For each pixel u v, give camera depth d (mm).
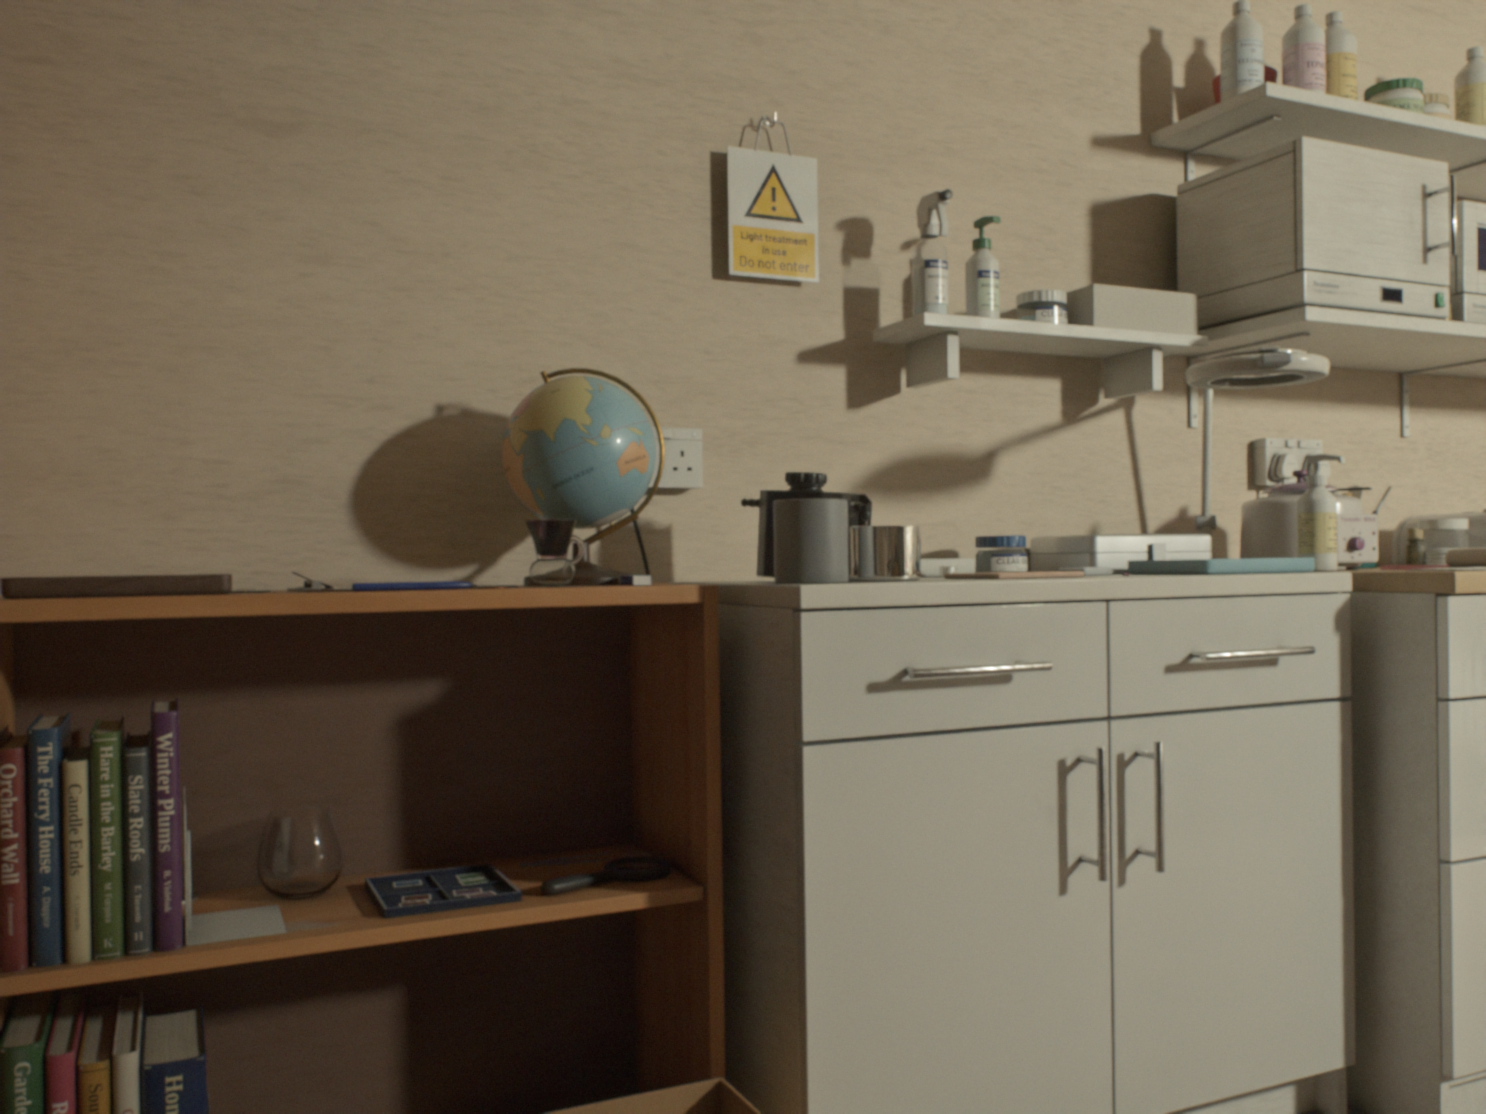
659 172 1819
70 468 1499
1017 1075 1550
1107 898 1610
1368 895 1828
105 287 1515
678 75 1831
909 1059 1484
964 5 2044
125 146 1525
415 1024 1643
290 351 1605
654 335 1815
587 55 1773
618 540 1791
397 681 1633
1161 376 2038
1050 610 1572
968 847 1520
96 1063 1267
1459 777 1718
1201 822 1678
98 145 1512
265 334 1592
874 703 1464
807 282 1921
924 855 1493
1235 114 2058
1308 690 1763
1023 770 1554
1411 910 1765
